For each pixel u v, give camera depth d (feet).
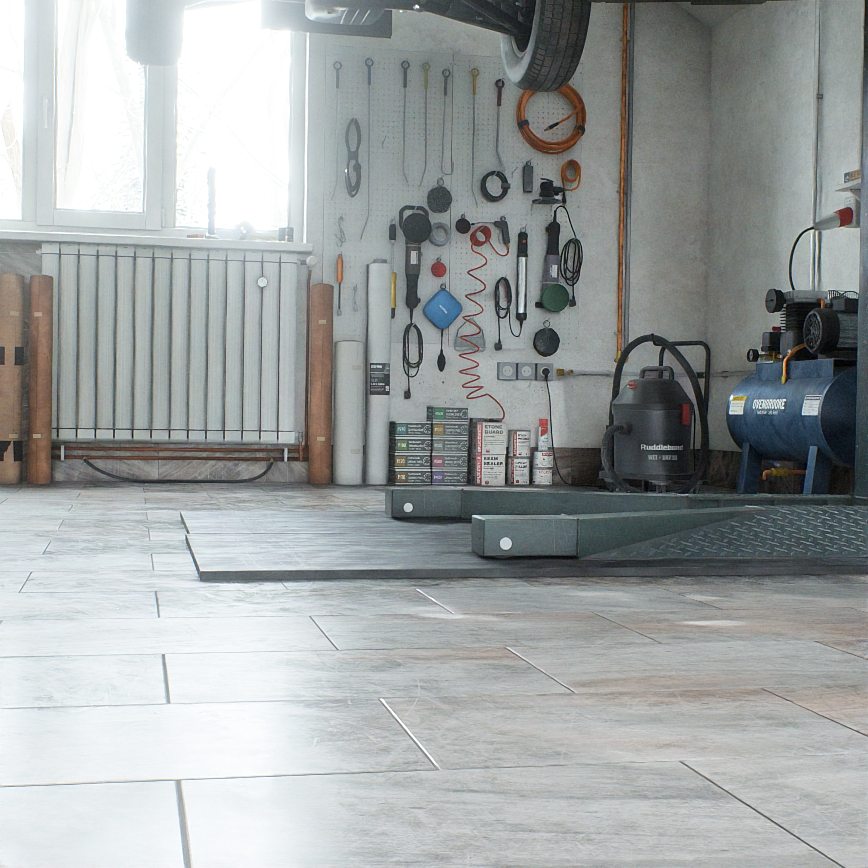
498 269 22.500
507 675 6.157
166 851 3.644
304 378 21.946
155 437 21.067
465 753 4.741
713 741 4.974
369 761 4.608
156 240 20.982
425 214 22.088
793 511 11.810
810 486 16.836
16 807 4.020
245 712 5.319
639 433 19.161
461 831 3.861
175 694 5.636
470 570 9.721
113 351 20.940
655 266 23.130
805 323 17.250
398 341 22.179
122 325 20.934
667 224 23.161
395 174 22.120
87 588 8.846
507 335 22.551
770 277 21.002
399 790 4.266
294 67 22.168
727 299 22.517
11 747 4.719
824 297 18.118
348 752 4.725
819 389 16.704
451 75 22.280
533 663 6.459
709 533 11.133
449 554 10.659
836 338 16.858
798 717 5.393
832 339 16.853
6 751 4.664
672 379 19.421
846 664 6.569
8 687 5.720
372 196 22.049
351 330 22.018
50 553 10.898
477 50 22.432
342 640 7.016
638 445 19.174
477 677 6.099
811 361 17.164
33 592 8.627
